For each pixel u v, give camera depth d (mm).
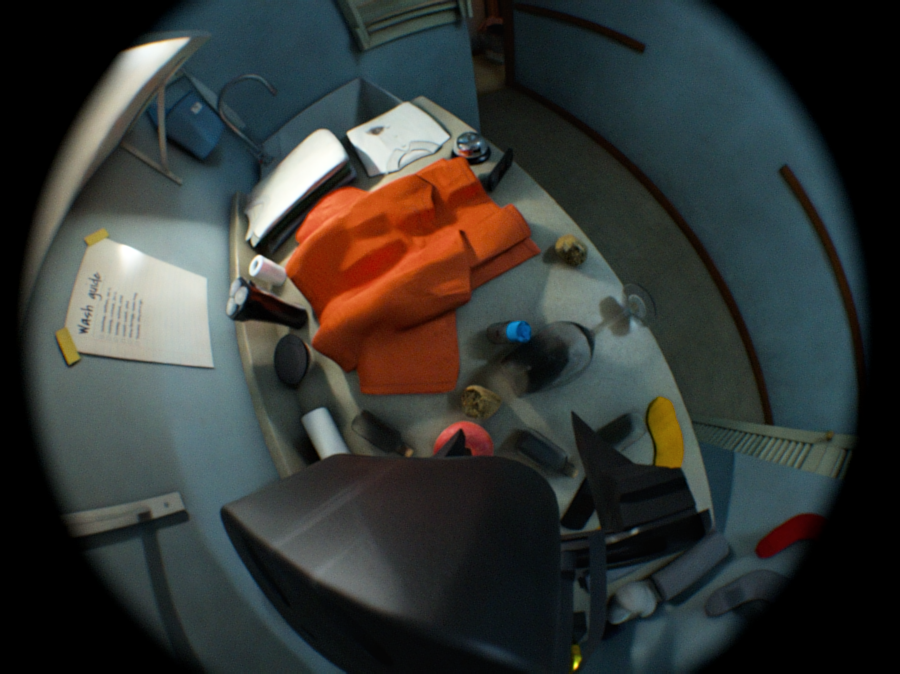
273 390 345
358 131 470
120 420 96
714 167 602
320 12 304
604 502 79
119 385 109
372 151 455
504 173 388
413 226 382
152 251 196
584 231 1242
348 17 371
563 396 315
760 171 339
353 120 856
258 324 382
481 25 1296
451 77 844
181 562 76
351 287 391
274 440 293
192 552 96
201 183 339
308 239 348
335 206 424
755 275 648
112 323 114
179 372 205
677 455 250
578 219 1260
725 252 820
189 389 212
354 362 359
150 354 165
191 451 173
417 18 468
